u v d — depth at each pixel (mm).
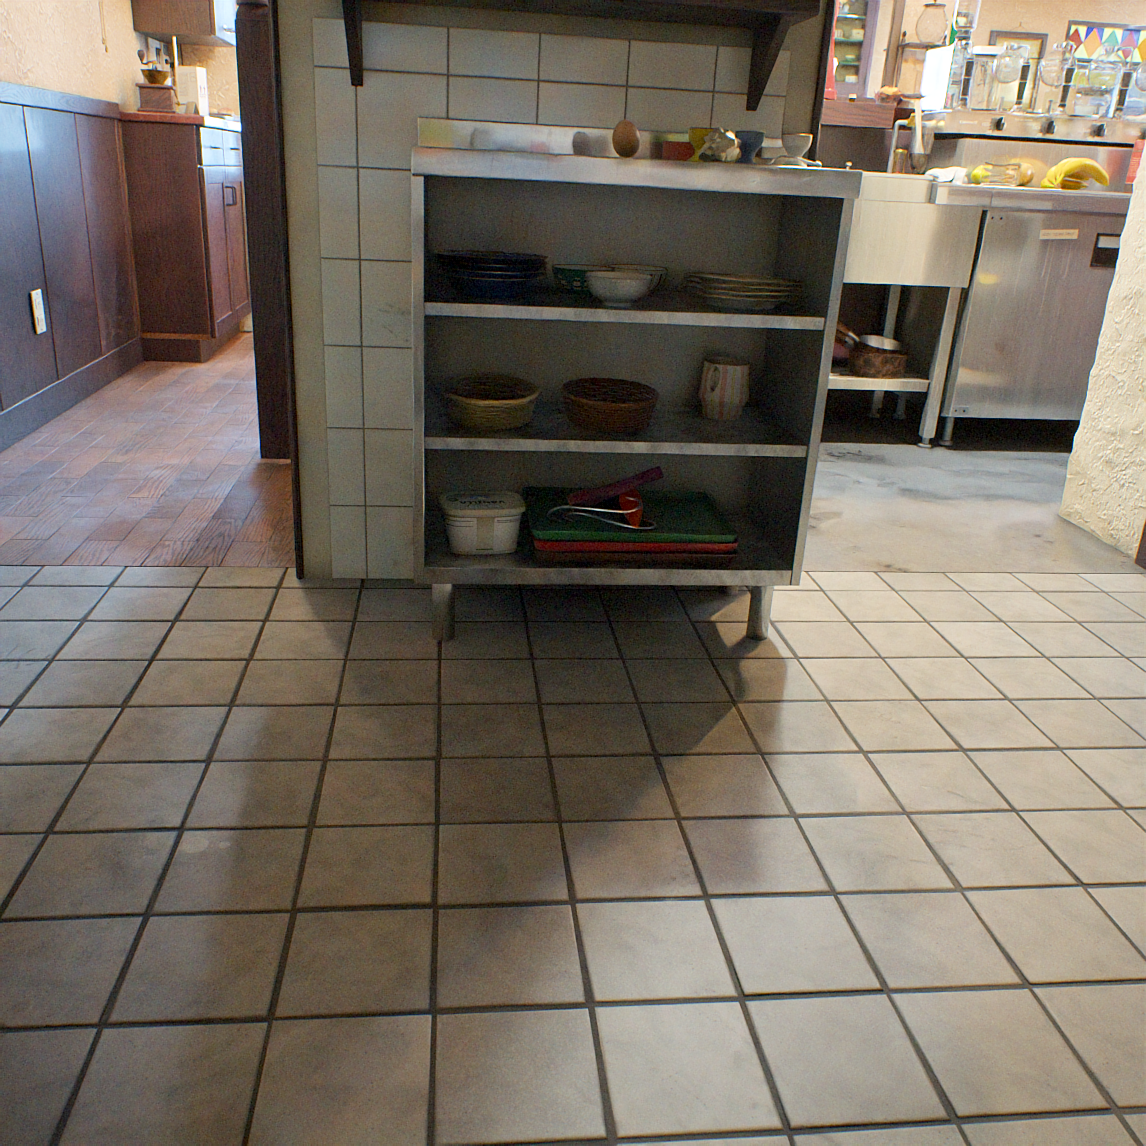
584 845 1271
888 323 3597
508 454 1968
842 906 1191
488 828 1294
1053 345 3203
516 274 1593
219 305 4113
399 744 1470
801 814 1361
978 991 1072
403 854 1236
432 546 1804
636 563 1777
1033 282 3123
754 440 1728
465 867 1219
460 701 1597
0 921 1099
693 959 1096
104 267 3563
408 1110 902
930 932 1155
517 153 1472
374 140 1753
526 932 1123
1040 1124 923
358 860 1221
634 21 1733
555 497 1966
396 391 1913
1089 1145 905
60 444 2846
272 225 2601
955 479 2978
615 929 1133
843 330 3338
